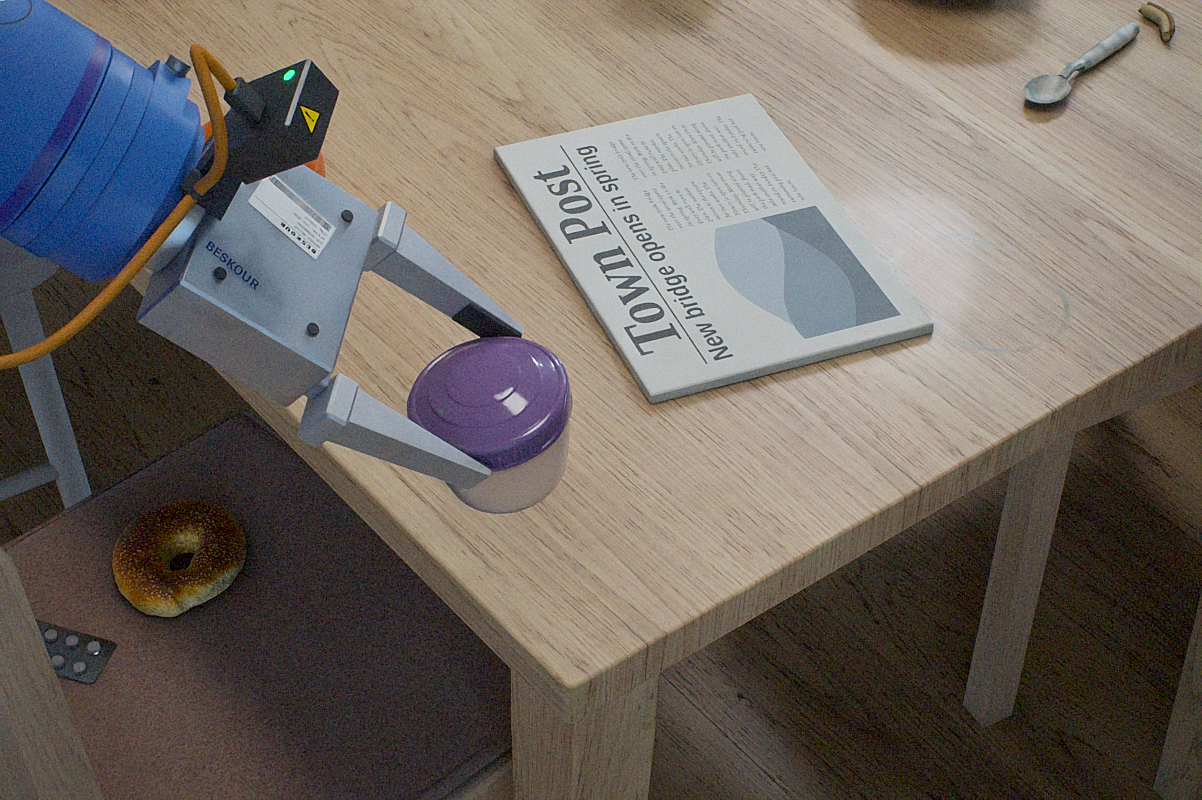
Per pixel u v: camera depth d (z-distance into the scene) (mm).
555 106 1696
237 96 977
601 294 1522
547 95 1706
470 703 1661
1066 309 1538
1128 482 2514
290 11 1781
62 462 2204
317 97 995
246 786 1597
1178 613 2370
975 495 2492
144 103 1011
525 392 1116
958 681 2293
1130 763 2220
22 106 977
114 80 1005
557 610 1323
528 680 1316
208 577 1711
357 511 1417
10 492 2193
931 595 2379
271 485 1820
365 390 1458
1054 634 2343
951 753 2224
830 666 2303
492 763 1652
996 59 1761
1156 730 2252
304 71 993
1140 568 2416
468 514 1378
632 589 1337
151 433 2526
